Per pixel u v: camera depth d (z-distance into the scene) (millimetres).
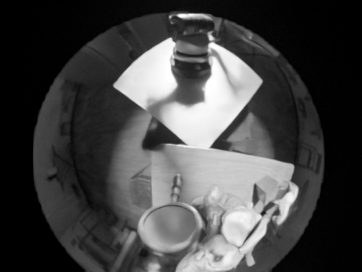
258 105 728
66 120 791
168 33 276
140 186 592
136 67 240
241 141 881
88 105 921
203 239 292
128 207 1311
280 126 718
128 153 1049
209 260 74
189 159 229
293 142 698
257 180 223
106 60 307
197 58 145
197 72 204
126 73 249
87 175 1299
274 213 967
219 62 206
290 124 637
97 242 576
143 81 261
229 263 53
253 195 238
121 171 1129
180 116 288
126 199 1260
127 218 1394
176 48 125
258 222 95
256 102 722
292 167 186
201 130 293
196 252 100
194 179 241
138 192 611
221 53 182
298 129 539
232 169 224
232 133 450
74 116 999
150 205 632
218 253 80
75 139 1133
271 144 821
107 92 856
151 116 916
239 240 84
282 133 735
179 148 224
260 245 669
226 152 215
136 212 1317
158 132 953
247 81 212
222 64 207
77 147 1171
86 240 551
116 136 1011
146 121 934
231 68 206
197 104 272
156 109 289
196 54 134
